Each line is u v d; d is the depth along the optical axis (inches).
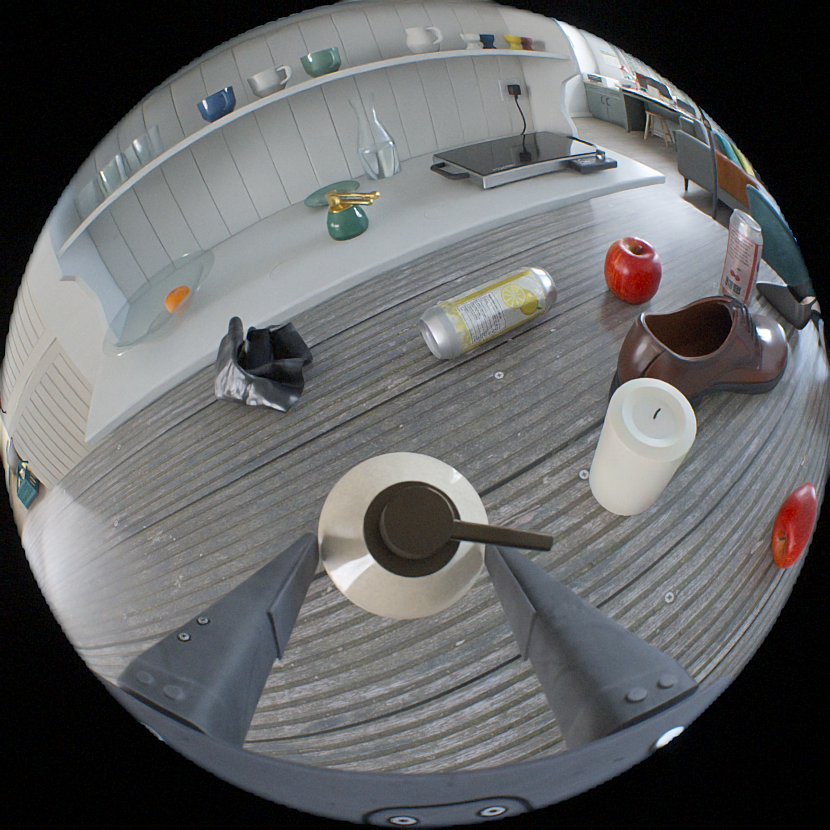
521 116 36.96
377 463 6.26
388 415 15.85
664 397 9.49
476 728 8.54
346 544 5.53
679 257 18.23
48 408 33.74
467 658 10.03
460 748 8.17
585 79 122.63
